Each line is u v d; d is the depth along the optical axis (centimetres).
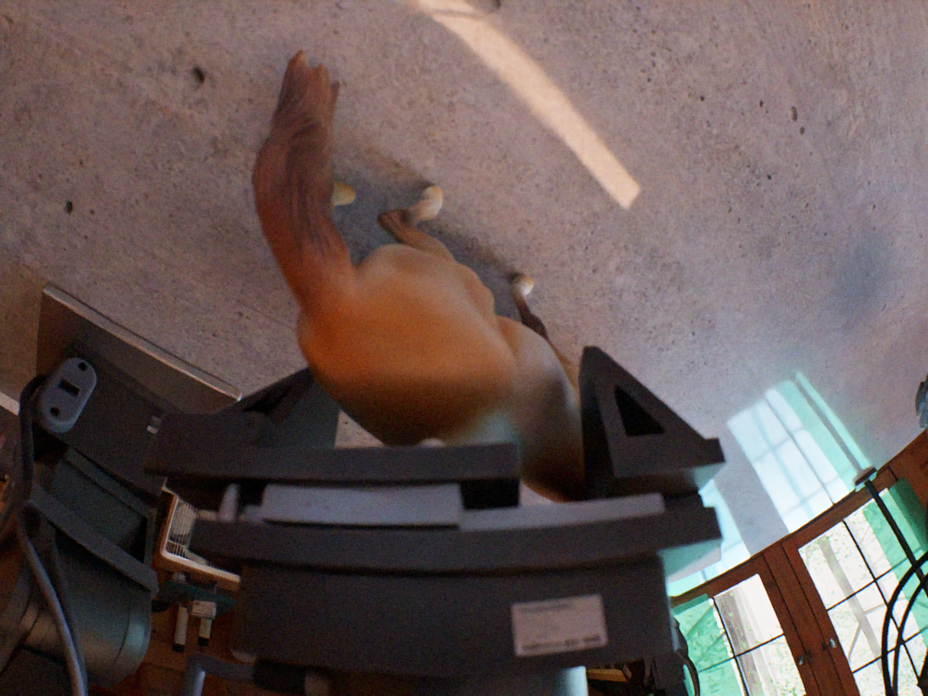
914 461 102.4
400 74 15.4
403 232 14.0
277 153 9.7
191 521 135.4
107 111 13.4
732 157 19.2
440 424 10.5
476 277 13.0
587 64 15.8
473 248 21.5
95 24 10.6
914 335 33.8
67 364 17.9
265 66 14.2
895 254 25.0
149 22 11.5
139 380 22.9
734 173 19.8
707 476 10.3
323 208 10.0
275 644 6.0
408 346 9.7
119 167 15.3
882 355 34.8
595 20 14.5
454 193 19.4
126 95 13.3
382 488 7.8
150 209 17.1
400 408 10.2
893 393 42.2
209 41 12.9
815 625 105.1
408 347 9.7
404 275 9.9
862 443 51.1
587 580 6.5
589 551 6.5
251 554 6.7
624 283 24.1
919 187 20.5
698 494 11.0
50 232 16.2
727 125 17.9
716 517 6.6
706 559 25.8
